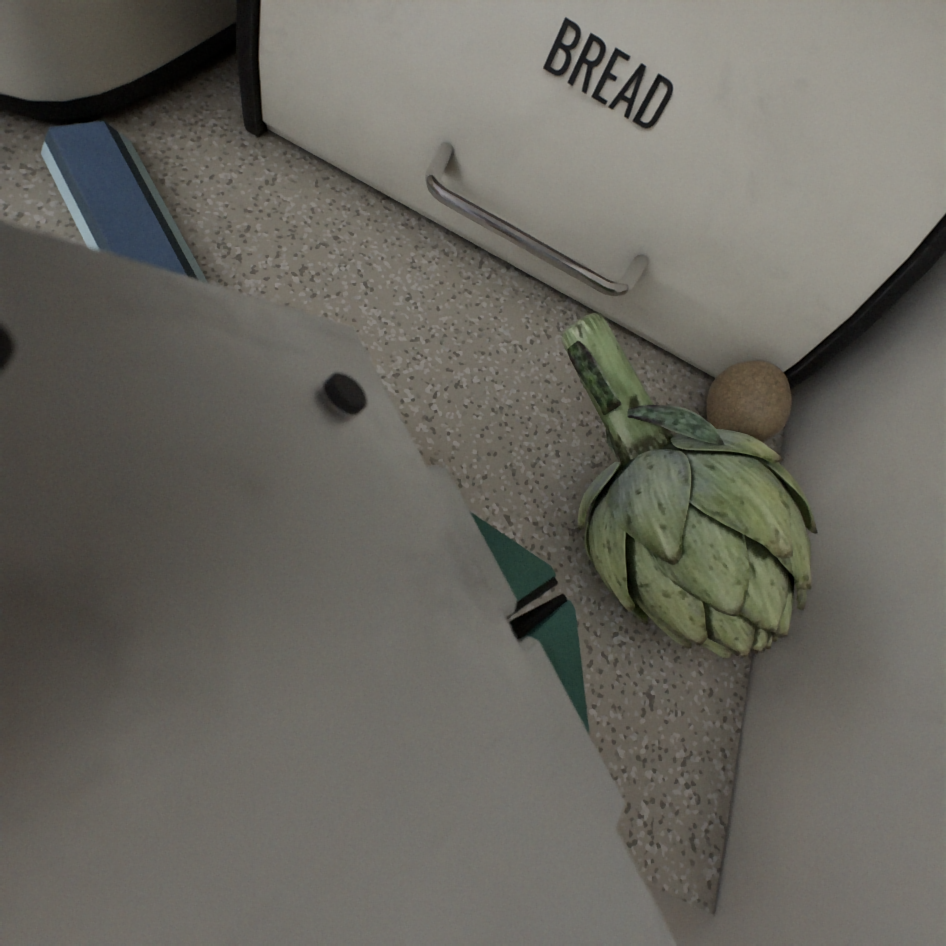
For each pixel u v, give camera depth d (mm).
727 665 254
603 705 230
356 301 274
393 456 69
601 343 220
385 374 262
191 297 56
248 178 284
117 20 243
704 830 222
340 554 52
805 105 225
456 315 288
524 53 232
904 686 187
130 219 237
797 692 227
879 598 212
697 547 181
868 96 222
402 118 261
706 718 241
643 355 316
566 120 242
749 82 224
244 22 249
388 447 69
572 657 103
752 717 243
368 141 276
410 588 57
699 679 247
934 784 164
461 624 60
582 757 76
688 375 320
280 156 296
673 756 230
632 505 194
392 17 235
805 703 221
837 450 276
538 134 248
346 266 280
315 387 64
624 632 245
